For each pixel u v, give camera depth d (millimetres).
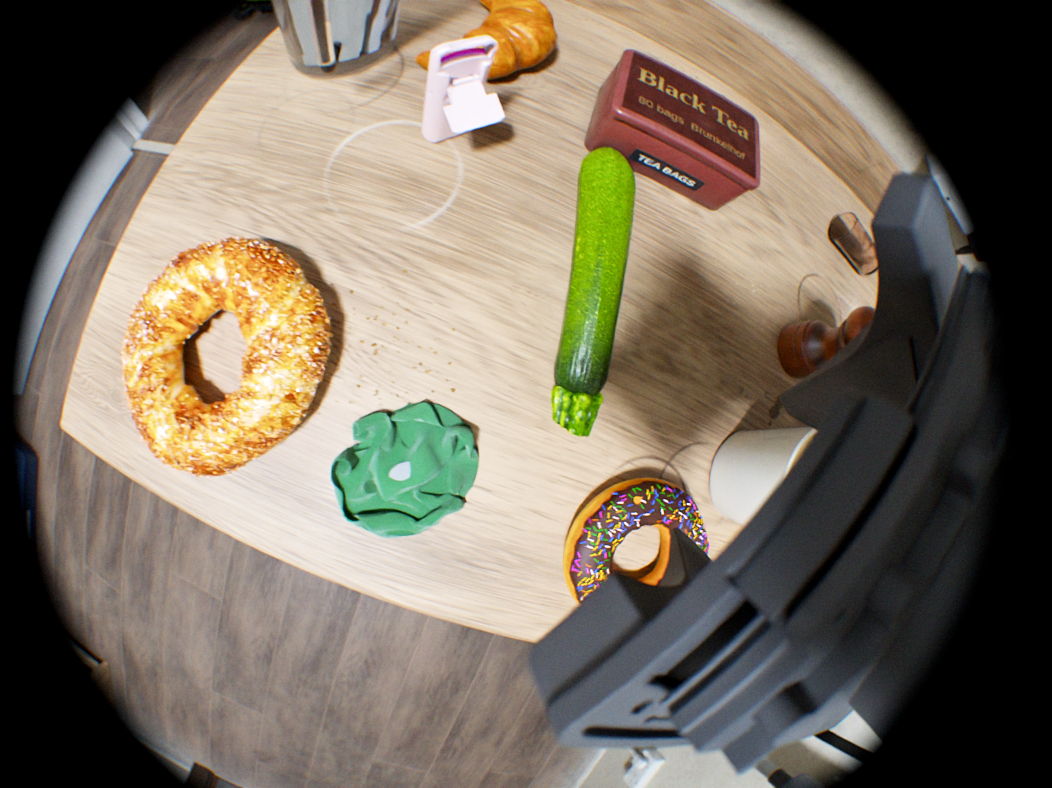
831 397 114
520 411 290
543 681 55
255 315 217
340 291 266
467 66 199
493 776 1185
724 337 324
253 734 1012
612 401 303
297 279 231
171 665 957
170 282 202
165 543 978
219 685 996
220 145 240
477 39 180
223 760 971
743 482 274
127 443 231
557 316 295
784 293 340
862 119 271
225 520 249
